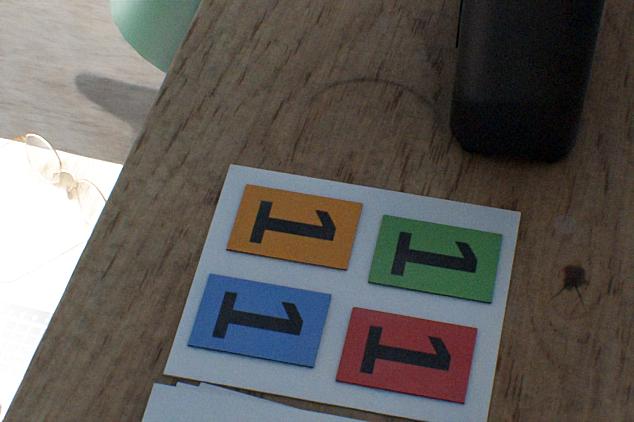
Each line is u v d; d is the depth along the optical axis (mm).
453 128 528
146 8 976
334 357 479
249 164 527
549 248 508
